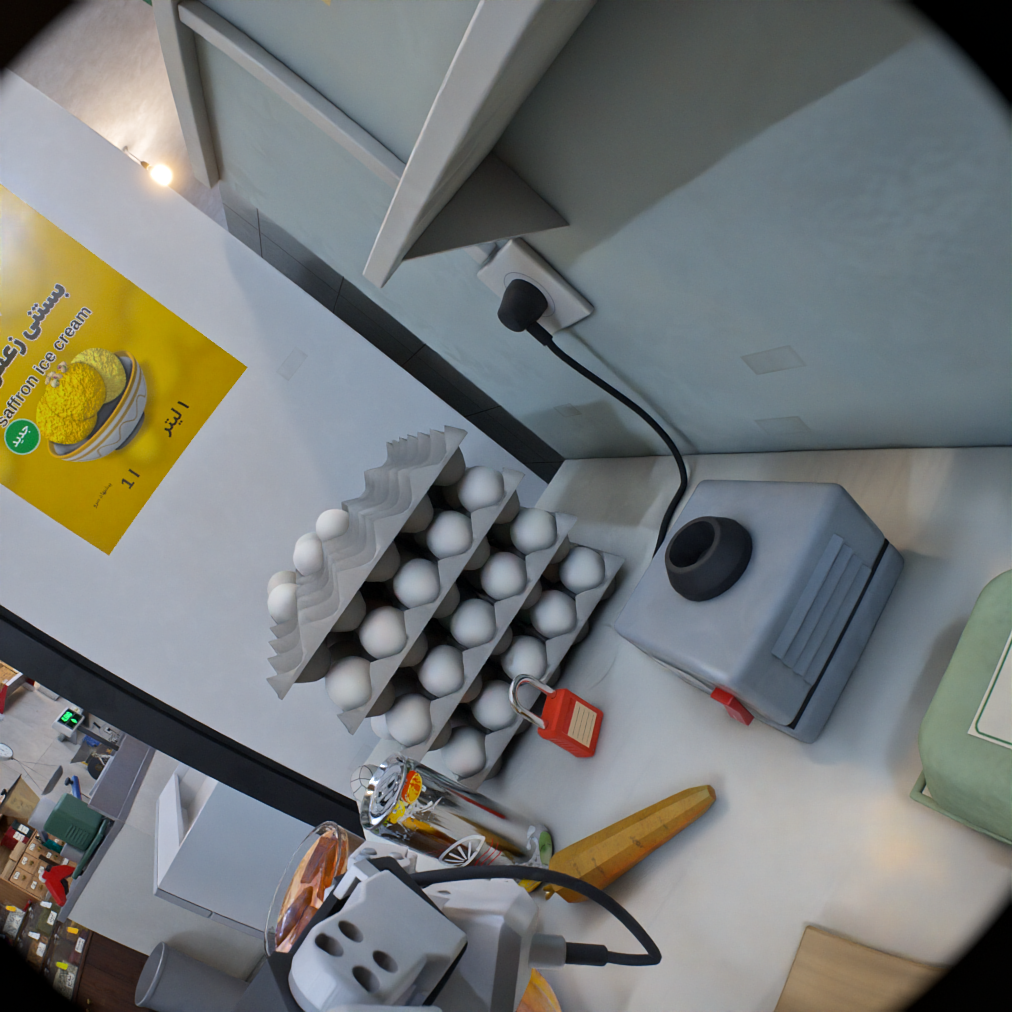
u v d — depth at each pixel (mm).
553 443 793
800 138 225
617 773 392
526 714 407
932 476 326
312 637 419
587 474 729
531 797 447
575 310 444
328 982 98
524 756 487
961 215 207
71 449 662
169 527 708
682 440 552
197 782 1973
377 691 434
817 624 276
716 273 331
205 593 727
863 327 295
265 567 751
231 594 738
